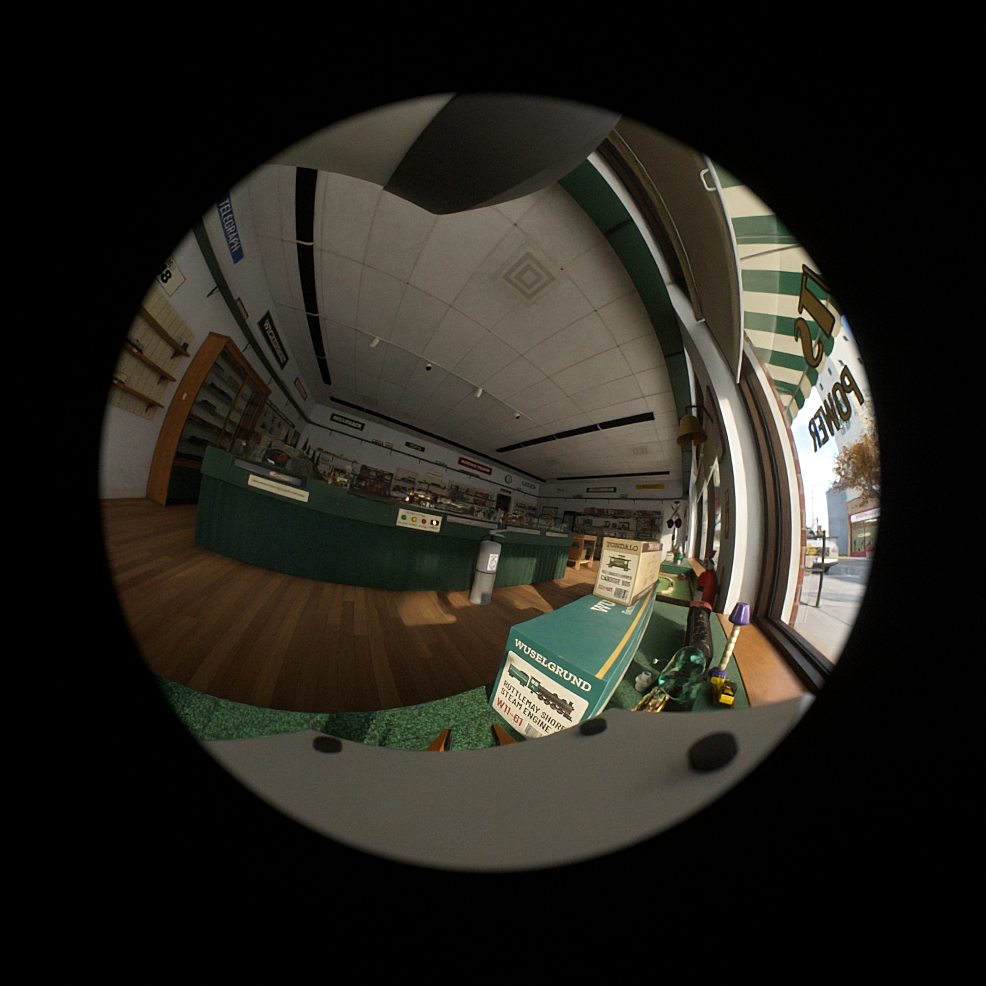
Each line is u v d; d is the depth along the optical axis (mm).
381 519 1379
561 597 2027
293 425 3678
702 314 468
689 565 1580
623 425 3342
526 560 2344
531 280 1310
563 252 954
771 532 252
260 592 598
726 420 479
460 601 1582
